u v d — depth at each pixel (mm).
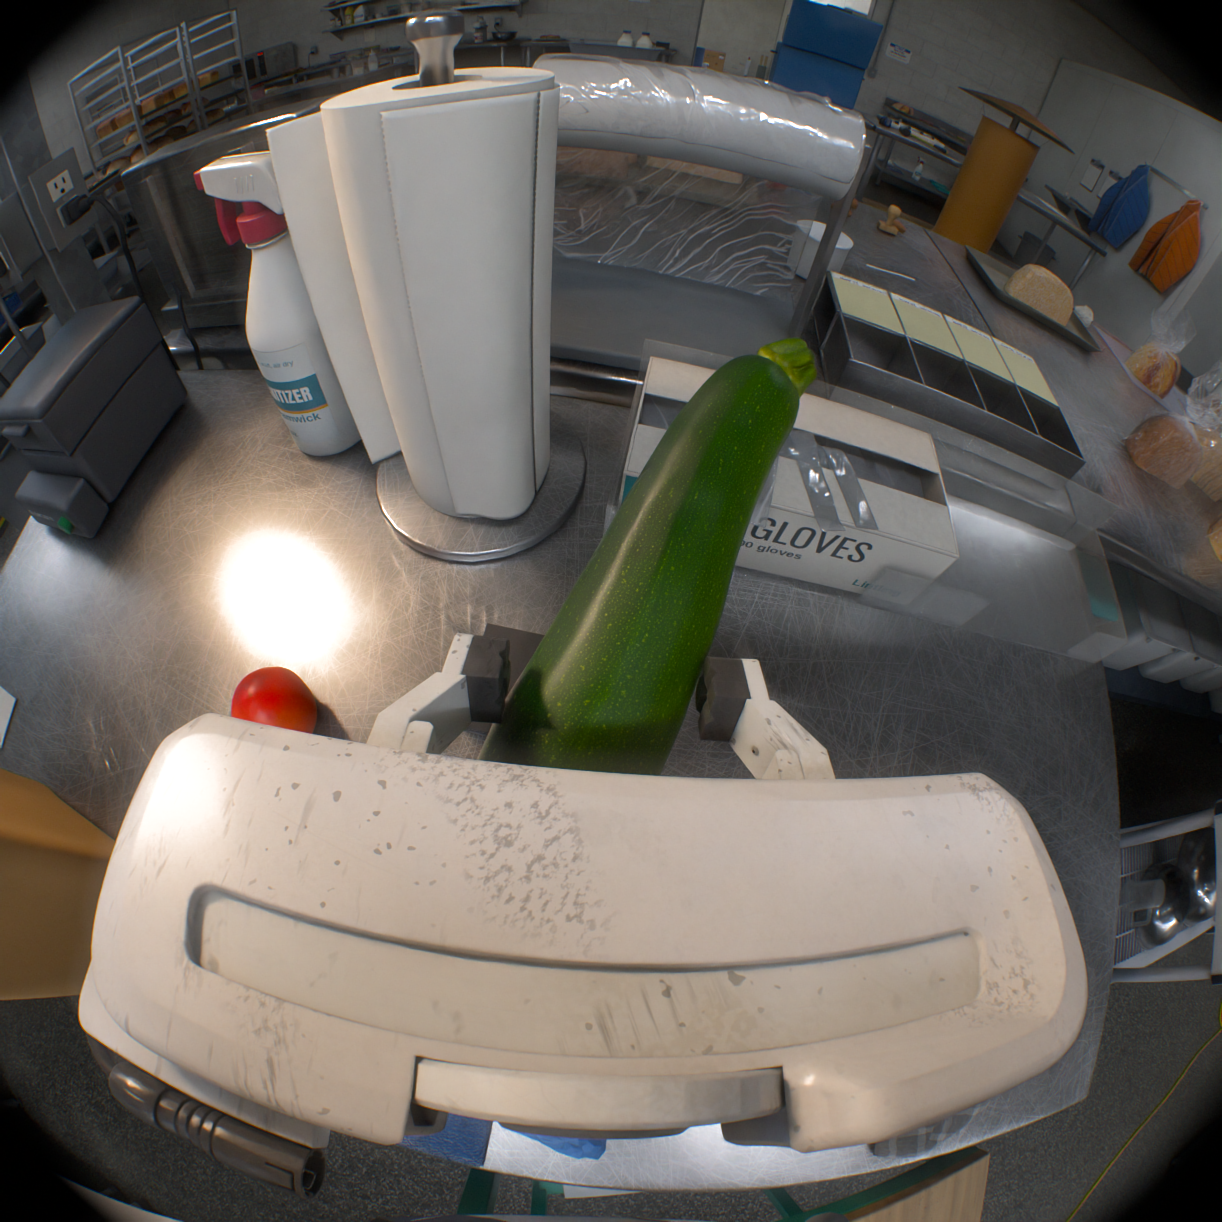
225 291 445
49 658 291
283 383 327
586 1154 182
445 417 285
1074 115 2020
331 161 157
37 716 266
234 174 194
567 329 476
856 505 329
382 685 326
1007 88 2433
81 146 1751
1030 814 316
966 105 2832
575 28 3079
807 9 1394
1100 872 291
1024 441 452
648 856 85
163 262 404
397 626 346
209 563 352
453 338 236
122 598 328
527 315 250
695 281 546
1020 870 80
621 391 492
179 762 82
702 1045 61
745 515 156
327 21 2684
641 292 522
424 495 367
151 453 400
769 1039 62
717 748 328
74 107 893
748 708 130
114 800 256
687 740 329
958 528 439
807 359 163
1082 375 684
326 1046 50
